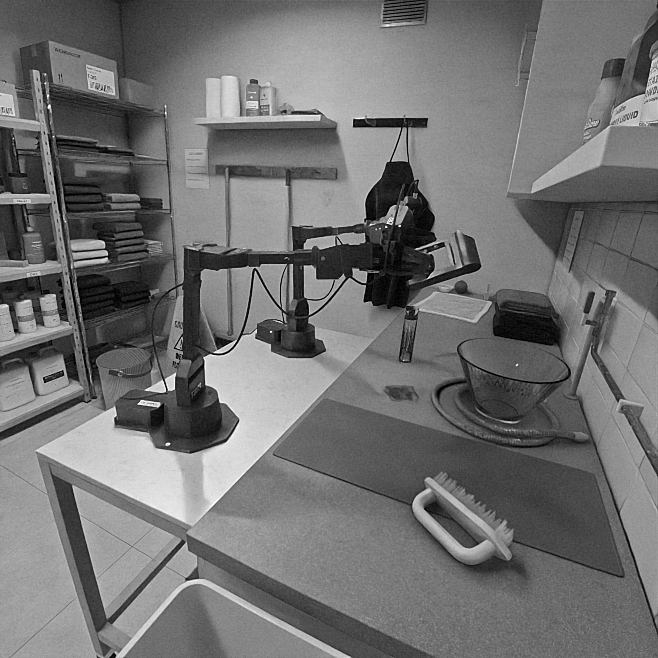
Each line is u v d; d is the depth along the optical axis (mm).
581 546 557
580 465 745
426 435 811
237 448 856
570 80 927
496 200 1917
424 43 1841
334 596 473
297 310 1349
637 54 535
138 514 712
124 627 1197
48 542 1463
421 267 775
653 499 543
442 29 1792
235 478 767
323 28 2013
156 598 1296
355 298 2406
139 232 2621
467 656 413
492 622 450
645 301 723
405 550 543
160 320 3220
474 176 1927
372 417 865
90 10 2329
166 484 737
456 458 743
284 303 2569
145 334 3069
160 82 2538
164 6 2360
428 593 483
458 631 439
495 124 1820
